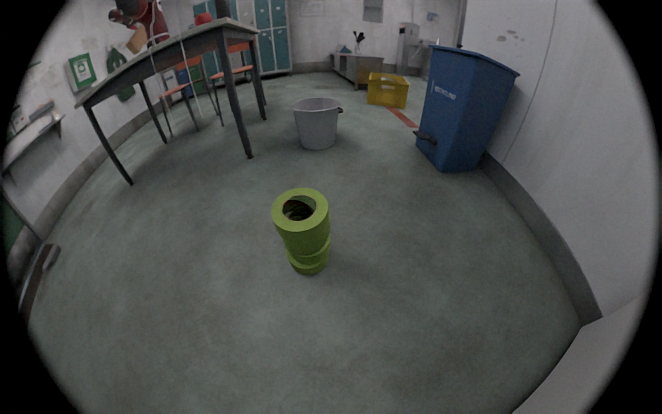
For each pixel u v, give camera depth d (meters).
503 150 0.731
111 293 0.378
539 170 0.525
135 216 0.683
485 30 0.547
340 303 0.473
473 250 0.562
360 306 0.465
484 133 0.707
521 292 0.411
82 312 0.255
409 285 0.499
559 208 0.429
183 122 1.708
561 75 0.271
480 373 0.275
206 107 2.043
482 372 0.275
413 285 0.498
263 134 1.209
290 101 1.773
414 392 0.284
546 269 0.441
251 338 0.393
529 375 0.204
